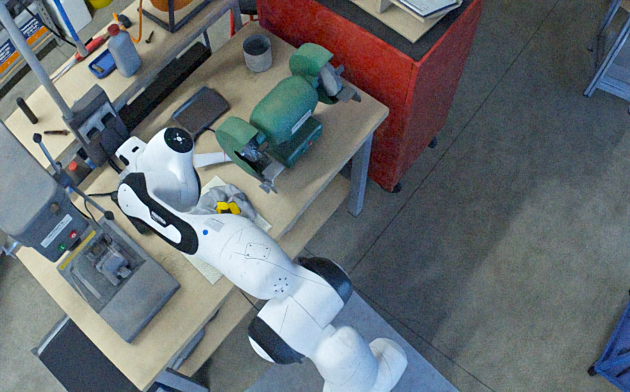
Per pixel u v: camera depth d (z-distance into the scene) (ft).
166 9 5.304
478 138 8.527
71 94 5.241
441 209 8.039
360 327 5.273
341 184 7.503
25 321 7.368
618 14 9.718
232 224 3.334
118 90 5.241
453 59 6.155
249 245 3.194
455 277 7.608
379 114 5.647
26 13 8.415
